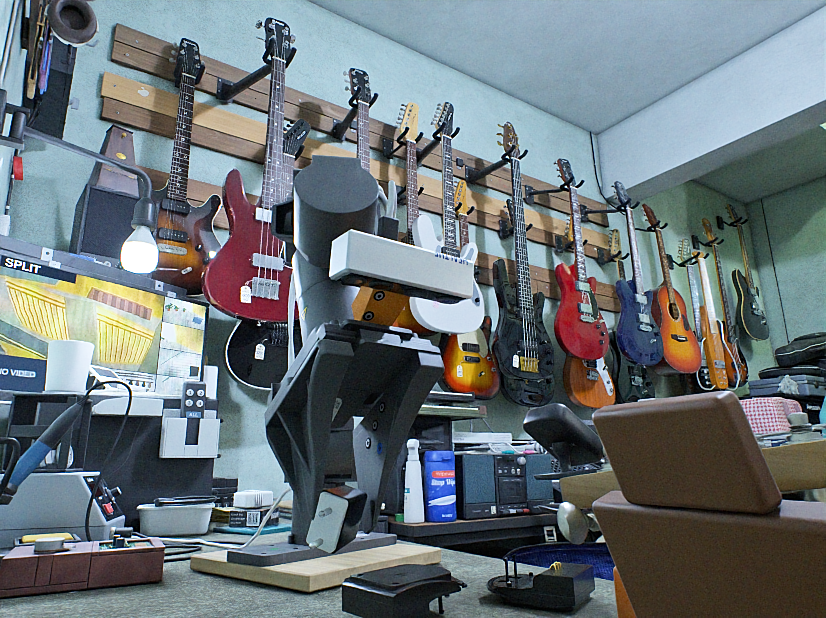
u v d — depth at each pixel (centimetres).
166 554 73.2
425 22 260.2
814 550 5.9
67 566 53.2
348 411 40.9
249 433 191.3
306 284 42.0
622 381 286.7
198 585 55.1
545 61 286.4
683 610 7.8
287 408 37.8
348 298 40.3
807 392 342.0
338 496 35.2
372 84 257.7
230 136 209.9
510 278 277.0
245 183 211.2
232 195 163.3
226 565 58.4
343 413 40.9
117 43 194.1
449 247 219.1
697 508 7.1
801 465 18.7
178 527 92.6
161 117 196.9
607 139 344.8
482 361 239.7
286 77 232.2
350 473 64.3
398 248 33.7
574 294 255.7
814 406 346.3
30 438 88.6
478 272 261.8
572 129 338.9
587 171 337.9
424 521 172.0
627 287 280.6
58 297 126.5
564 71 293.9
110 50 194.3
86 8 102.2
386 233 34.5
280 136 175.7
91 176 161.7
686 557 7.5
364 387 38.9
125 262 104.8
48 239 170.9
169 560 68.6
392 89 263.9
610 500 8.6
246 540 87.2
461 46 275.4
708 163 301.2
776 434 21.3
